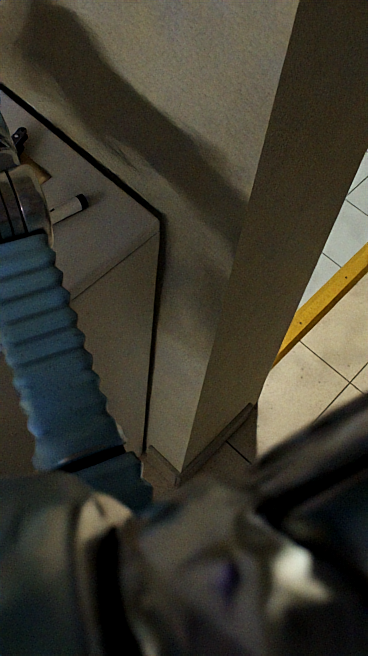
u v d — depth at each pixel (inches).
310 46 21.58
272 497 5.22
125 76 27.18
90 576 4.50
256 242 30.83
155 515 5.25
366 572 4.71
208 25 22.15
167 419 50.47
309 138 27.15
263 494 5.38
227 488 5.31
